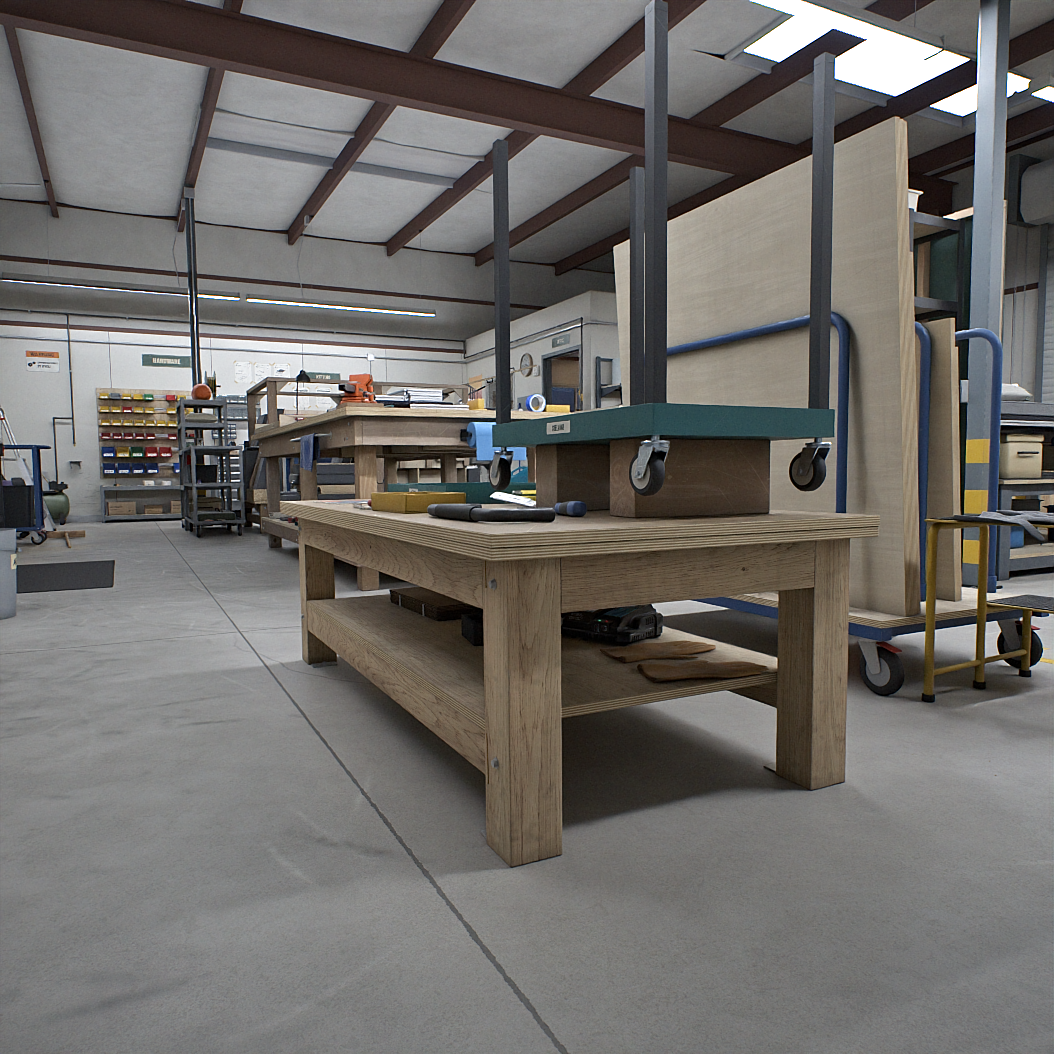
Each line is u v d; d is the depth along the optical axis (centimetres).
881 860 119.1
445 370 1235.6
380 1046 81.5
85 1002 88.8
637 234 190.4
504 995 89.2
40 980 92.7
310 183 935.4
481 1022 84.9
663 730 179.7
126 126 771.4
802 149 802.5
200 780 153.0
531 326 1051.0
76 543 699.7
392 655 168.5
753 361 241.1
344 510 182.3
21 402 988.4
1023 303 845.7
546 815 119.9
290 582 432.5
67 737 179.1
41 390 997.1
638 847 124.0
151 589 411.3
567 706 131.0
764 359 237.0
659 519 136.5
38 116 755.9
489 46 633.2
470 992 89.8
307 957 96.6
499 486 180.1
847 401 208.6
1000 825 130.3
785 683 149.4
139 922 104.6
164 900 109.9
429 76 627.9
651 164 124.5
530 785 118.4
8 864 120.6
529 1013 86.2
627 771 155.4
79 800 144.2
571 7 581.2
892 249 195.0
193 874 117.0
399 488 247.6
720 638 277.3
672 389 277.3
